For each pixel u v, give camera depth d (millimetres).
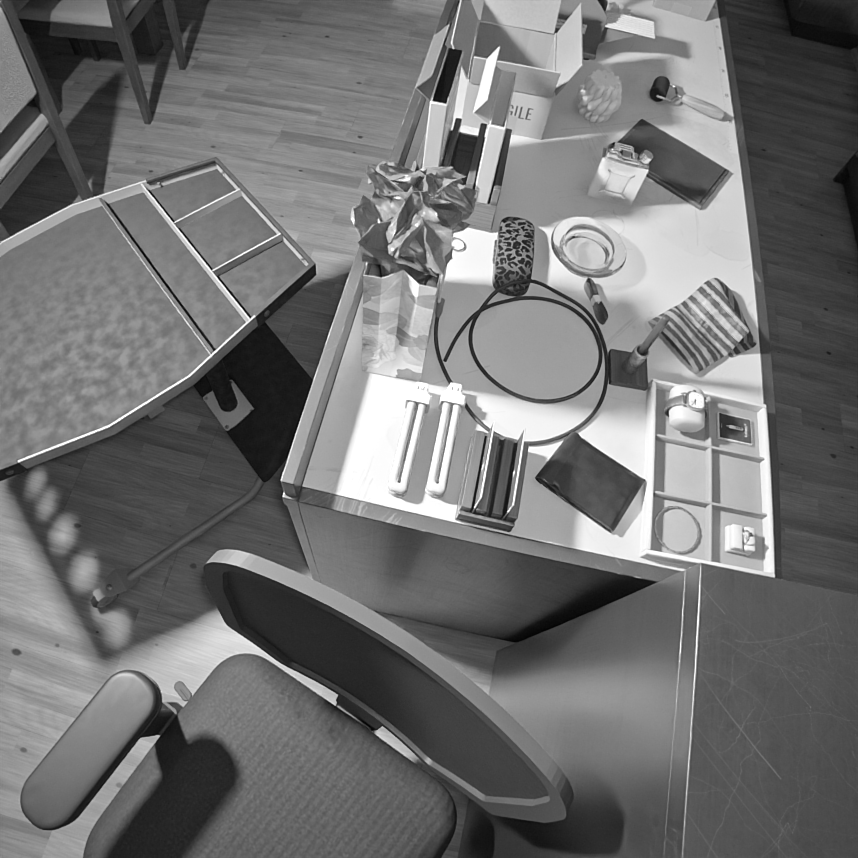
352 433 868
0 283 1165
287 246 1233
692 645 594
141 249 1215
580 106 1199
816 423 1947
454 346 939
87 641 1541
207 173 1318
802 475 1858
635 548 813
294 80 2579
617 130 1195
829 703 563
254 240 1237
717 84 1301
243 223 1256
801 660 581
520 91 1071
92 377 1081
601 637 861
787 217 2382
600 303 974
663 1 1416
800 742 546
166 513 1710
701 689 567
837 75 2900
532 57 1223
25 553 1632
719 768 534
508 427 884
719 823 513
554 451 871
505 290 970
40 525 1671
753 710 558
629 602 793
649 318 984
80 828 1345
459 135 1066
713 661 579
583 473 840
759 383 941
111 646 1541
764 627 595
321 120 2462
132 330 1129
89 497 1717
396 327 813
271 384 1736
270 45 2695
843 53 3000
